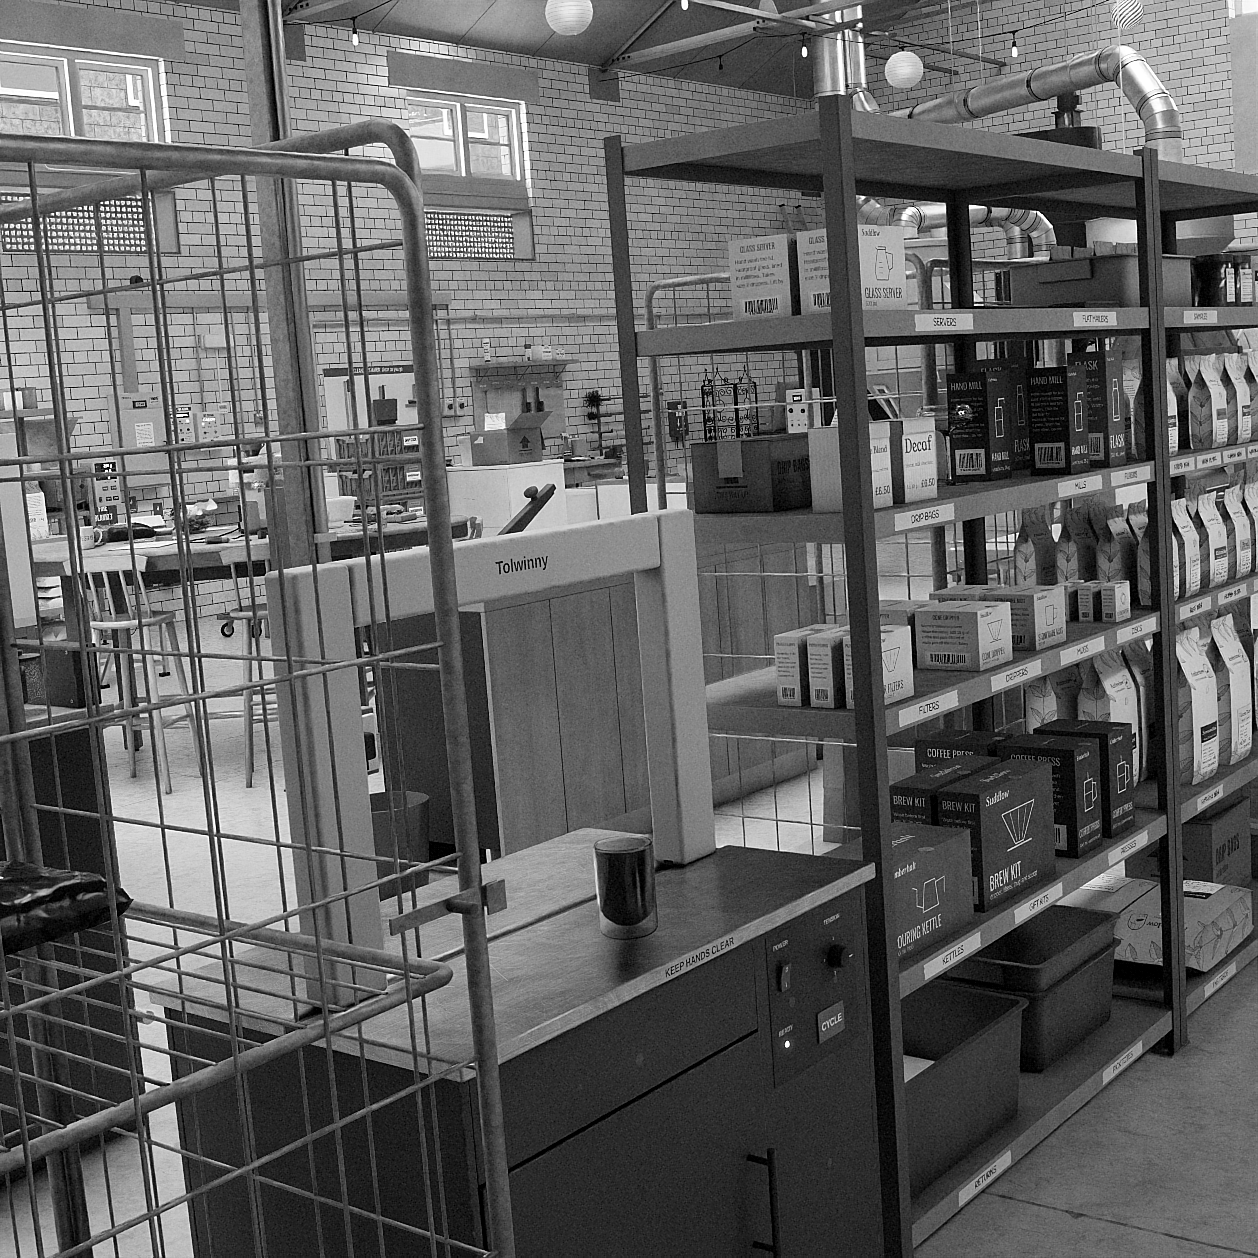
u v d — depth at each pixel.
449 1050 2.002
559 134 17.212
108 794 2.064
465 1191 2.003
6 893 1.880
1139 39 18.186
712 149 2.775
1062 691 3.945
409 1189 2.063
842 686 2.848
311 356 2.530
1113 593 3.531
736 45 18.600
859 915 2.655
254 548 7.142
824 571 13.993
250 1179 1.473
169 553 7.184
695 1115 2.331
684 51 18.193
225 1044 2.242
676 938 2.356
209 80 13.900
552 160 17.141
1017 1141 3.187
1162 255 3.802
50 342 1.305
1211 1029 3.900
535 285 16.992
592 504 14.125
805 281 2.808
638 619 2.693
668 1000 2.285
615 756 5.874
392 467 11.470
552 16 12.406
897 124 2.766
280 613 2.113
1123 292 3.698
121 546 7.600
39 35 12.688
